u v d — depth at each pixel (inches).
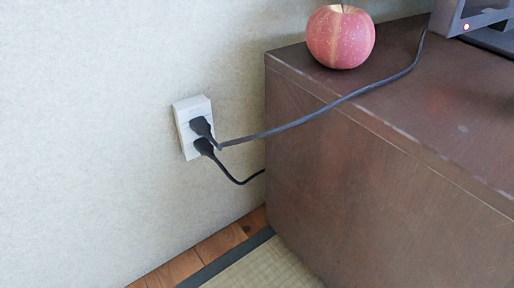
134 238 17.45
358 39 12.08
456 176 8.80
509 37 20.36
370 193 12.32
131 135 14.35
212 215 22.01
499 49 17.78
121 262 17.54
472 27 14.42
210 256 21.50
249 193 24.11
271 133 10.29
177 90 15.17
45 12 9.71
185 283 19.48
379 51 16.18
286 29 18.67
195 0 13.60
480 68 15.62
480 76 14.66
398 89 12.54
